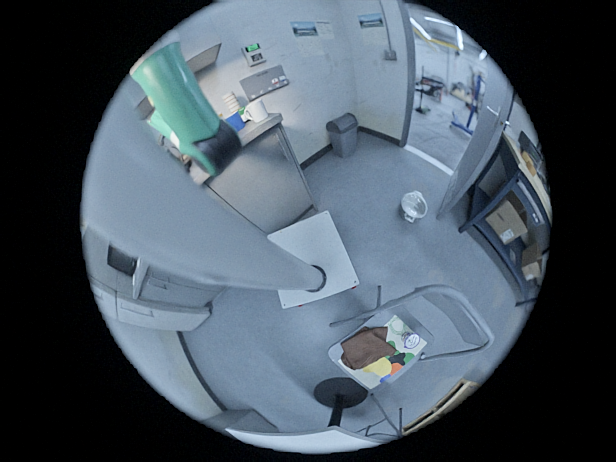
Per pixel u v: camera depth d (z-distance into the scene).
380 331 0.374
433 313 0.594
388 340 0.348
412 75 0.627
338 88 1.122
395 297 0.763
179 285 0.576
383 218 1.084
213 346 0.742
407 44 0.336
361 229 1.088
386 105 1.165
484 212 0.477
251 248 0.185
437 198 1.019
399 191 1.168
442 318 0.538
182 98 0.088
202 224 0.108
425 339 0.289
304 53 0.640
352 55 0.820
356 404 0.308
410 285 0.769
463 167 0.662
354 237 1.070
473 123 1.573
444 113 1.919
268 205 0.828
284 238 0.871
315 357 0.655
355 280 0.648
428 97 2.709
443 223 0.894
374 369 0.286
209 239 0.116
